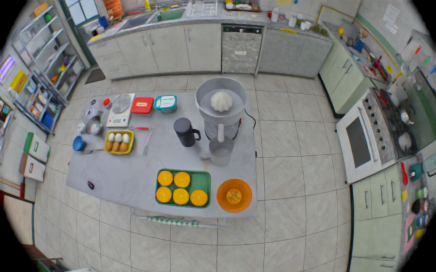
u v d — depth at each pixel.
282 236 1.290
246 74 2.266
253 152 0.821
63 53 1.940
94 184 0.715
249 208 0.690
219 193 0.689
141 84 2.213
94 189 0.701
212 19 1.444
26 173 1.006
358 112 1.300
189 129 0.707
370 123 1.112
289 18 1.685
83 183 0.709
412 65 0.670
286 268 1.098
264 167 1.645
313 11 1.630
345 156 1.517
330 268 0.993
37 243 0.784
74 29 1.703
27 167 1.051
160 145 0.839
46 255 0.746
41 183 1.365
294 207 1.428
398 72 0.935
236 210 0.648
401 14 0.542
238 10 1.558
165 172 0.733
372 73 1.193
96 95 2.164
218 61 1.990
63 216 1.210
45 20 1.086
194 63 2.019
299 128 1.856
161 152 0.821
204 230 1.349
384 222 0.692
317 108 2.001
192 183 0.747
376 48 1.234
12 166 0.814
